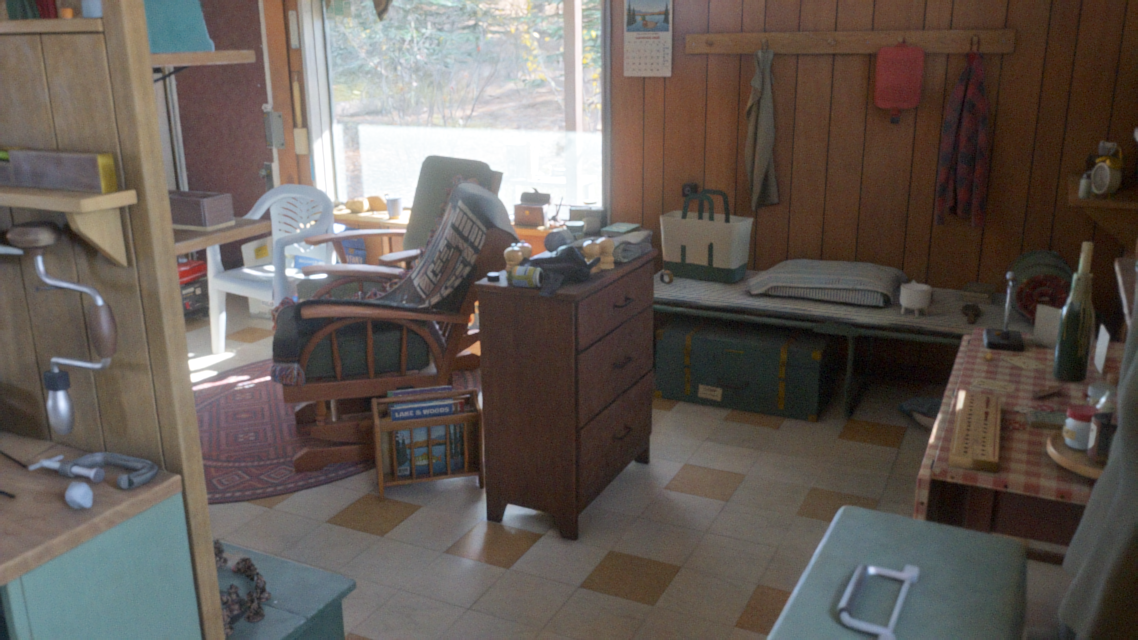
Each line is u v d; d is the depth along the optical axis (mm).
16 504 1450
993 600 903
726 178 4516
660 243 4747
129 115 1393
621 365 3116
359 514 3229
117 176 1437
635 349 3281
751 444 3726
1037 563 2874
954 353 4265
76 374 1602
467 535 3084
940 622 871
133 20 1364
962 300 3918
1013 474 1769
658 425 3919
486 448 3100
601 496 3328
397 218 5112
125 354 1534
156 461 1568
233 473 3537
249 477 3503
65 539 1362
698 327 4184
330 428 3515
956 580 937
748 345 3966
